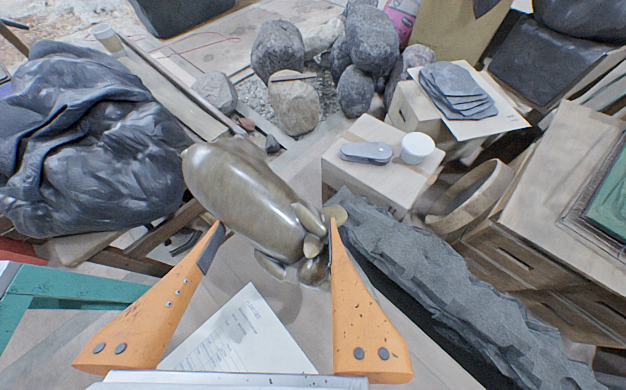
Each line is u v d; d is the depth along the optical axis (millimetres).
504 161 1398
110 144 535
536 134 1500
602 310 745
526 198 694
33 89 539
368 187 828
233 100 1501
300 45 1484
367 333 96
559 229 642
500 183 842
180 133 654
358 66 1350
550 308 980
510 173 873
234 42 2182
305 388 80
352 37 1312
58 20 2549
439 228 997
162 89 864
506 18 1705
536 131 1513
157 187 576
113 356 95
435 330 370
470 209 864
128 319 108
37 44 735
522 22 1078
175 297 118
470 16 1178
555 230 641
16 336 1001
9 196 499
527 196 698
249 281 284
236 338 254
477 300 339
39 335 1000
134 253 718
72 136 531
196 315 267
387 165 860
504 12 1095
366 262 410
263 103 1769
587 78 1014
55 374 928
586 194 695
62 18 2576
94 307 721
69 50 773
